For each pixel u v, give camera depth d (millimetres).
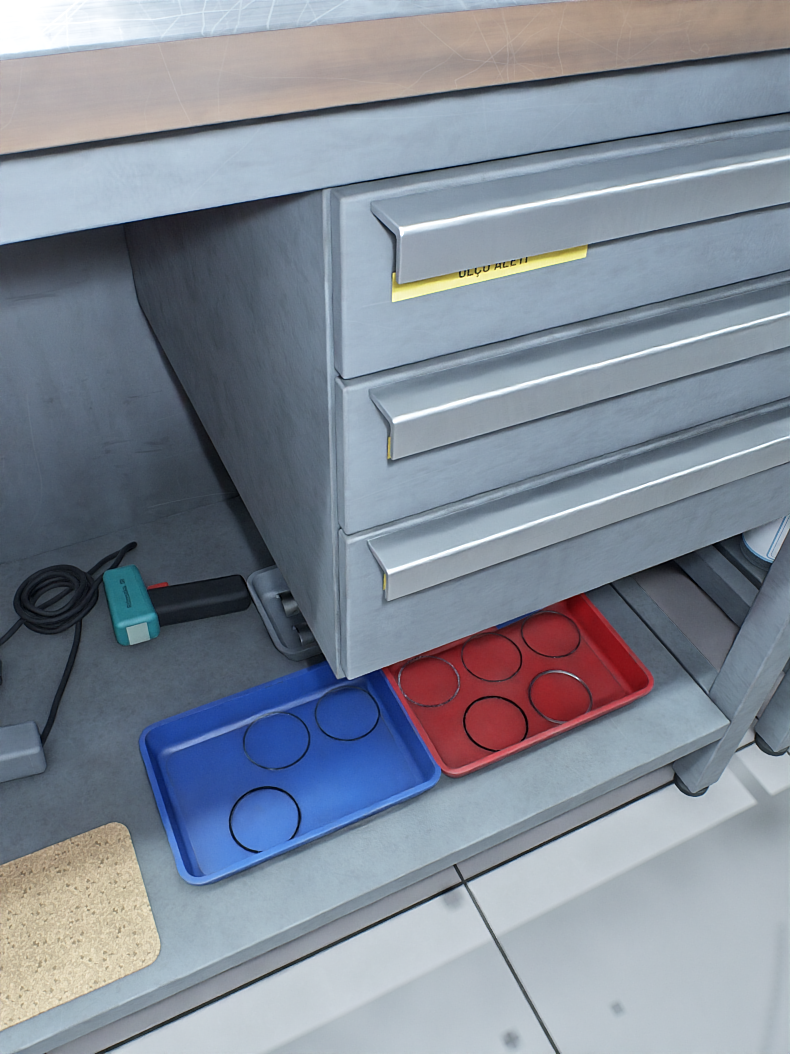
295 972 867
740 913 918
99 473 1029
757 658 829
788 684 986
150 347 950
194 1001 845
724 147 369
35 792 819
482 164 340
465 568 455
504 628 976
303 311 386
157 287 736
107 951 714
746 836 982
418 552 440
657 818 996
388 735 873
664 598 1243
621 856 962
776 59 365
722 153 363
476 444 434
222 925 734
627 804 1010
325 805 816
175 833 766
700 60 348
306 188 311
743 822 994
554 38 278
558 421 451
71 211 280
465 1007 846
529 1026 835
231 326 524
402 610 500
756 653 829
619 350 406
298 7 237
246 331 493
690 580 1269
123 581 962
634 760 858
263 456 548
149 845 784
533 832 981
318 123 297
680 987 863
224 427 640
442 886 934
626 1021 839
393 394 376
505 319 388
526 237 330
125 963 708
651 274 410
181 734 854
